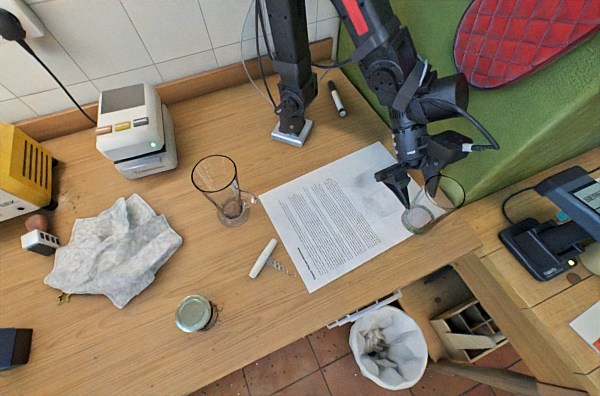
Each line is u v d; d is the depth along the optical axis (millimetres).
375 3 331
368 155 625
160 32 582
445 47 469
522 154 432
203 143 651
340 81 756
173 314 463
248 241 527
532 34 311
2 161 480
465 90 379
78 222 546
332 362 1194
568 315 501
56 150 647
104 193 585
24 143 539
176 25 583
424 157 441
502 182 576
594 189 438
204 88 718
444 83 364
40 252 495
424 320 1097
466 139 377
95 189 591
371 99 737
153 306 470
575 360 467
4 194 481
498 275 548
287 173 604
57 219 556
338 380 1159
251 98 726
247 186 589
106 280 442
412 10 504
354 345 924
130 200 571
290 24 406
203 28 610
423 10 483
